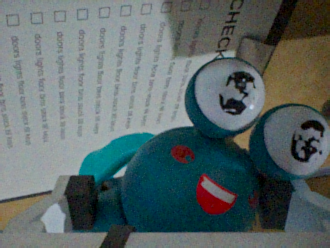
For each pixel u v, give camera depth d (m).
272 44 0.334
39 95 0.299
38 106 0.307
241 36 0.314
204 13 0.286
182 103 0.355
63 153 0.359
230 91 0.116
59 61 0.280
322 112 0.446
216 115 0.120
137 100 0.335
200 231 0.130
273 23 0.316
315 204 0.126
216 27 0.300
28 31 0.255
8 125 0.312
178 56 0.311
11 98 0.293
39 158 0.354
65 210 0.148
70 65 0.286
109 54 0.289
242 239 0.104
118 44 0.285
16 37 0.256
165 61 0.311
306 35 0.342
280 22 0.317
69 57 0.280
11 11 0.242
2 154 0.336
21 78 0.282
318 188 0.676
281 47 0.344
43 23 0.254
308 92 0.408
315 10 0.323
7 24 0.247
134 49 0.292
